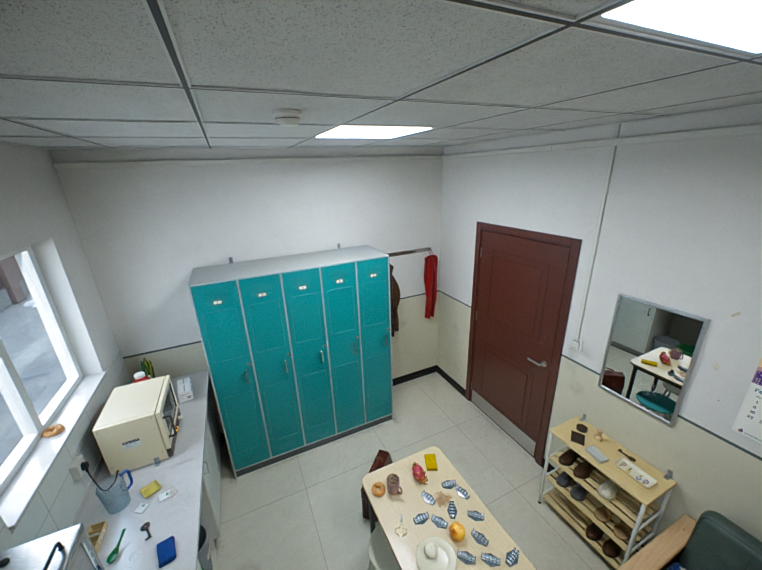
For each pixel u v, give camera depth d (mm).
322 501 2666
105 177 2326
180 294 2752
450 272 3660
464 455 3043
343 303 2837
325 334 2851
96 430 1846
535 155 2427
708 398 1734
